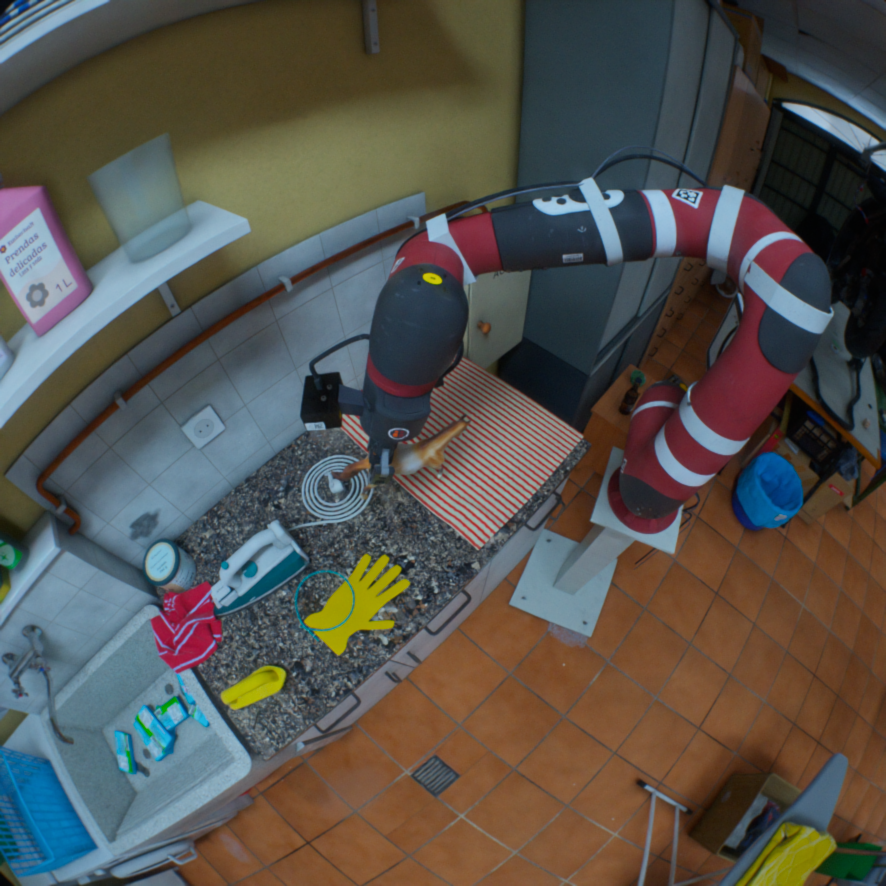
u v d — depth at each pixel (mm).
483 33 564
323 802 1071
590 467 1974
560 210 374
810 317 244
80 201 309
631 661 1409
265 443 941
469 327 1105
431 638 1120
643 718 1251
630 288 1230
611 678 1375
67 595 519
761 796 807
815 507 1593
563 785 1116
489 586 1347
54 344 272
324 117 530
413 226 841
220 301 628
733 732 1124
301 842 934
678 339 2580
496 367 1716
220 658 688
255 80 387
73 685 564
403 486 939
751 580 1551
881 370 1327
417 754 1226
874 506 1679
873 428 1164
